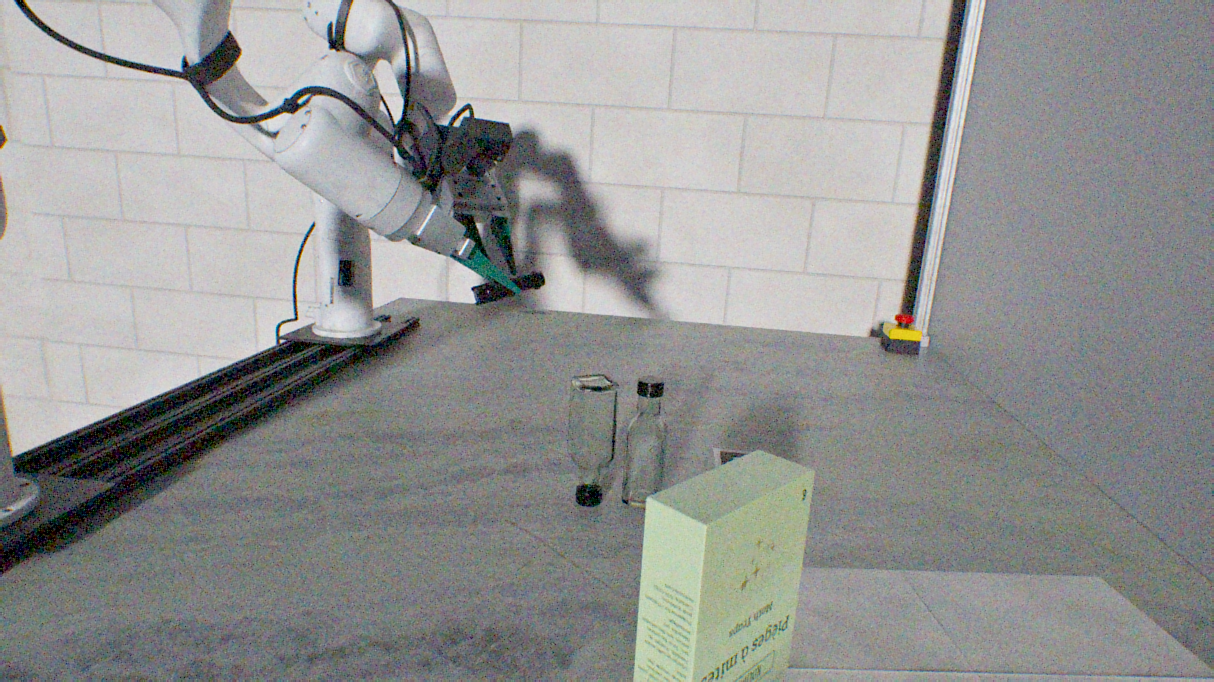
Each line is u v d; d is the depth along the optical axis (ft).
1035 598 2.260
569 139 6.351
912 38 5.827
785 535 1.693
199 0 2.123
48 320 7.438
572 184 6.446
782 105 6.071
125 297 7.265
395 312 5.536
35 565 2.109
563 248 6.601
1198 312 2.597
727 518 1.487
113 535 2.288
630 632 1.978
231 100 2.394
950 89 5.886
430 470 2.886
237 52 2.409
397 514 2.528
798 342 5.389
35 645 1.788
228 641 1.845
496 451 3.107
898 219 6.187
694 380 4.292
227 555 2.219
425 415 3.469
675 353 4.866
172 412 3.310
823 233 6.291
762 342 5.320
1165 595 2.324
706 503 1.529
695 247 6.455
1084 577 2.399
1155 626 2.154
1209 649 2.063
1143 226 2.965
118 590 2.019
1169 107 2.866
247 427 3.195
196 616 1.932
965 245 4.922
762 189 6.260
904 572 2.360
